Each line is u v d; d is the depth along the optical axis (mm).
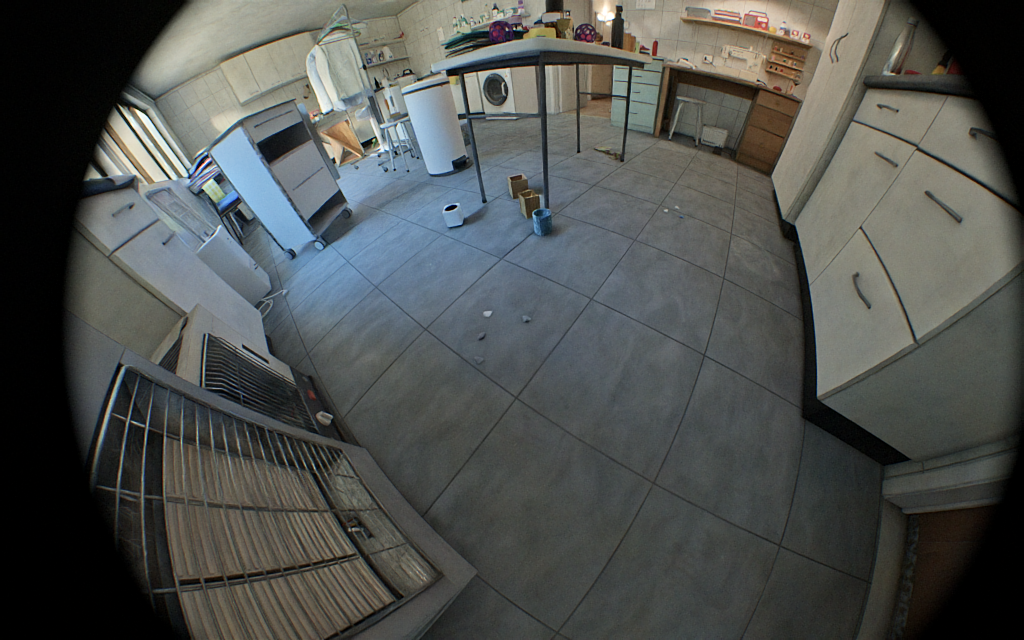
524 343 739
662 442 550
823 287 565
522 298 841
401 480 516
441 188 1469
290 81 1769
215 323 332
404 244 1102
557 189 1314
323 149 1071
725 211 1171
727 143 2033
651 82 1737
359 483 351
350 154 3135
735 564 353
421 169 1801
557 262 938
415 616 172
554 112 2918
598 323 766
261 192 791
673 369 661
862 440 397
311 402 552
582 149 1774
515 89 2416
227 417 186
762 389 595
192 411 139
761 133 1440
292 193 891
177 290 281
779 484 438
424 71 3190
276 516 182
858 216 429
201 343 255
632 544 421
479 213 1204
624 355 697
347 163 2696
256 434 229
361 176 2038
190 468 110
